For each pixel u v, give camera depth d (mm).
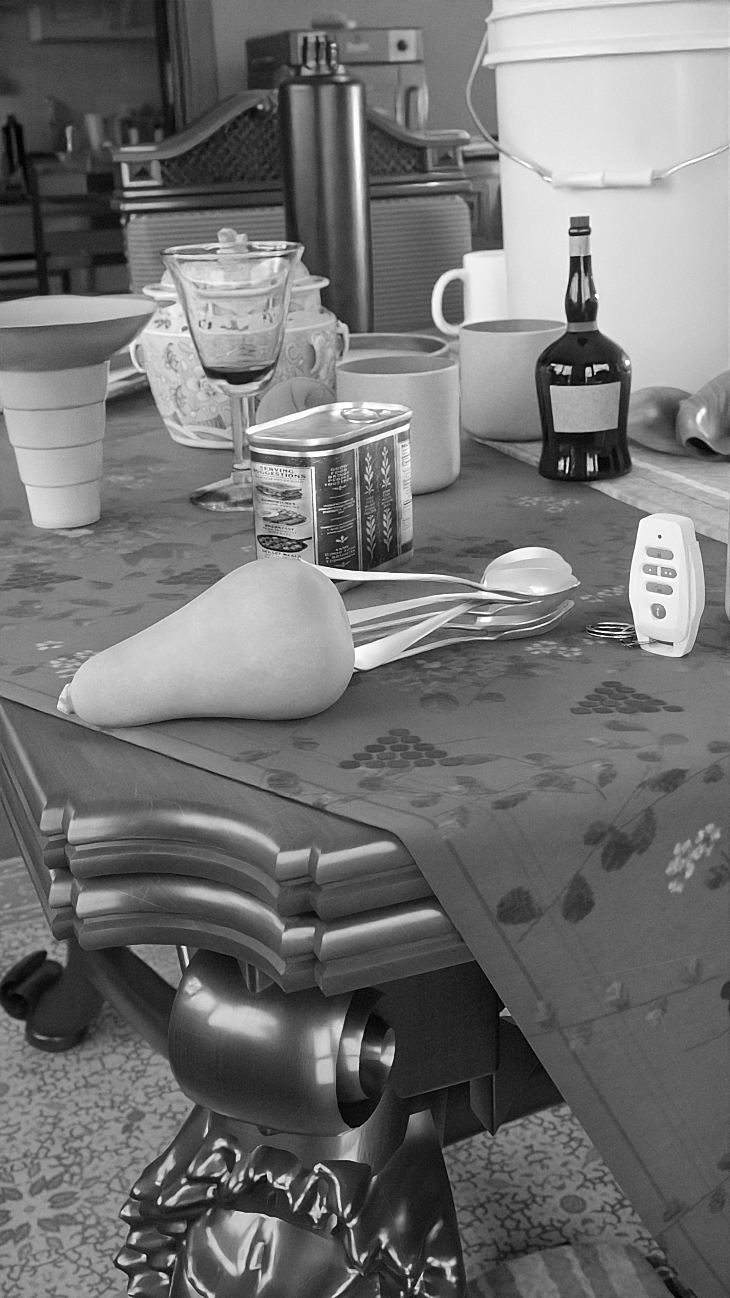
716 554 821
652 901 567
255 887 533
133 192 1757
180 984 626
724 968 591
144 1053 1739
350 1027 607
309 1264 633
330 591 608
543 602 691
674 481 967
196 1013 613
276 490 762
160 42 4042
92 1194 1514
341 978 529
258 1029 600
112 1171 1546
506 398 1081
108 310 961
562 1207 1469
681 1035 595
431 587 784
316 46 1523
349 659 604
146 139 8076
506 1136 1573
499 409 1086
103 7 7962
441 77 4161
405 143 1869
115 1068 1714
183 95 3944
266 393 1107
